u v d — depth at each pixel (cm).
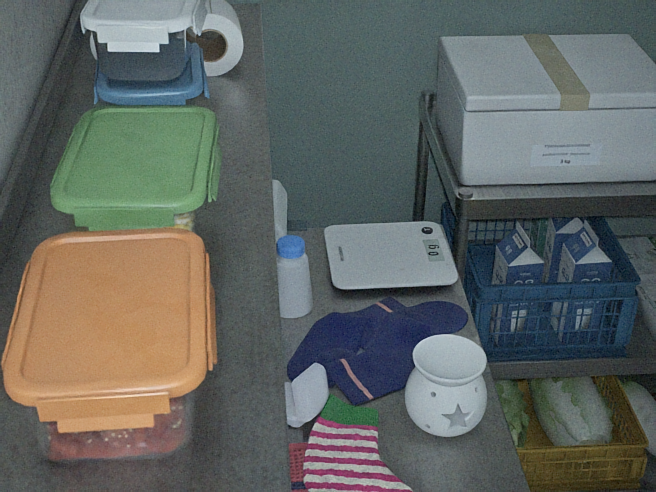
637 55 178.2
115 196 79.8
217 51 118.8
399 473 115.4
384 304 142.6
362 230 156.2
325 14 198.9
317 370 119.2
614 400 220.7
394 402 125.6
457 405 124.5
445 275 146.2
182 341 64.5
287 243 135.8
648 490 205.1
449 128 178.7
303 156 215.7
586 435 204.4
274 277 83.3
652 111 166.4
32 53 104.0
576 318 187.6
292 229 148.6
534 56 177.1
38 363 62.4
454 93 172.3
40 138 100.0
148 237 74.7
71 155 85.0
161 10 97.1
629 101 165.0
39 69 107.2
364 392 126.6
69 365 62.3
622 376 238.3
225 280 82.9
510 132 166.5
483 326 182.4
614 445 201.8
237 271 84.0
